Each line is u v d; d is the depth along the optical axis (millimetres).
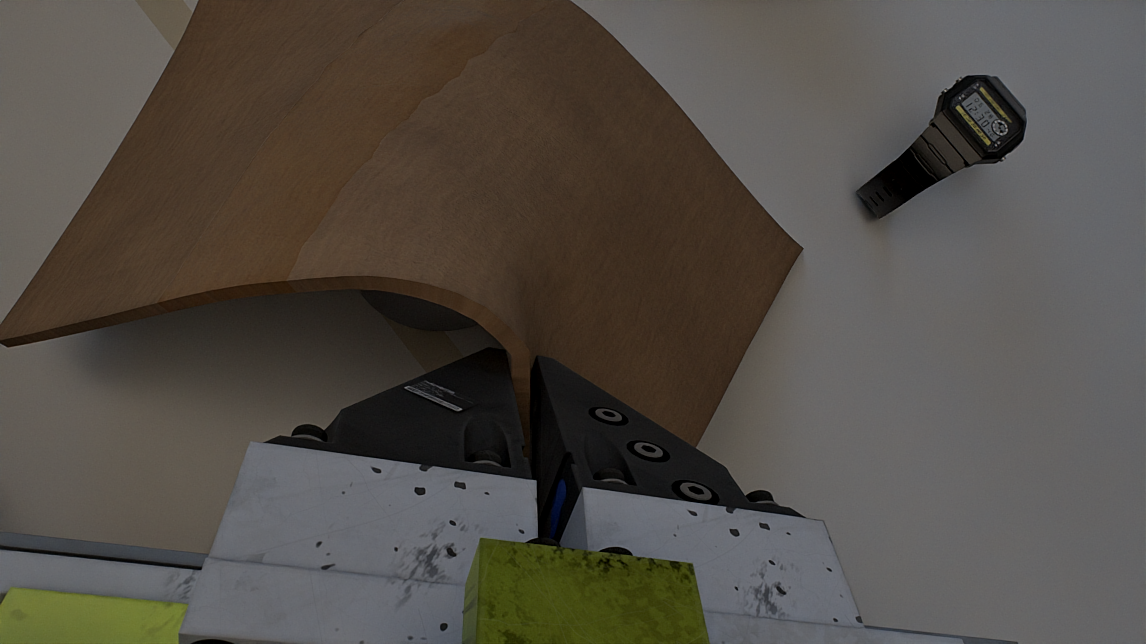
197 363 300
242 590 94
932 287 365
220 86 289
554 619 90
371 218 185
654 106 323
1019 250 378
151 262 222
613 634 91
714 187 332
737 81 371
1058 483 354
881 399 348
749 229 338
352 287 172
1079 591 344
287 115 245
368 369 311
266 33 306
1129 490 360
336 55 268
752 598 115
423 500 112
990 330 366
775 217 359
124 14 326
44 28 319
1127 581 349
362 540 105
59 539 109
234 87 283
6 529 277
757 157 364
